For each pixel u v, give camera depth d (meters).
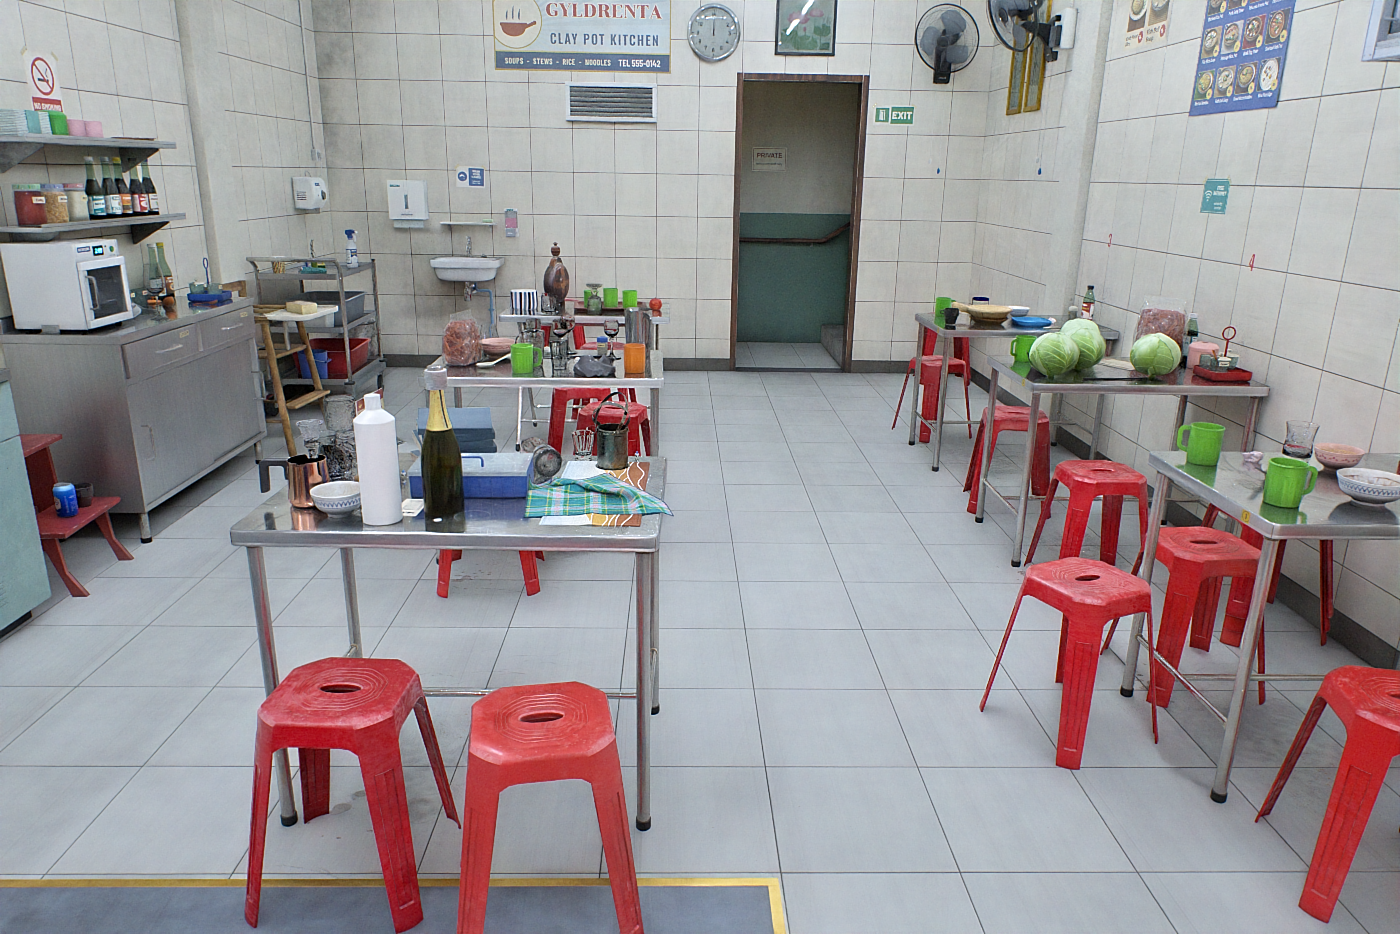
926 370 5.590
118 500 3.705
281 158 6.239
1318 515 2.219
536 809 2.339
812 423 6.020
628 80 6.914
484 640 3.173
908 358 7.561
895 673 3.009
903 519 4.363
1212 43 4.064
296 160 6.485
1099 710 2.820
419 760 2.524
